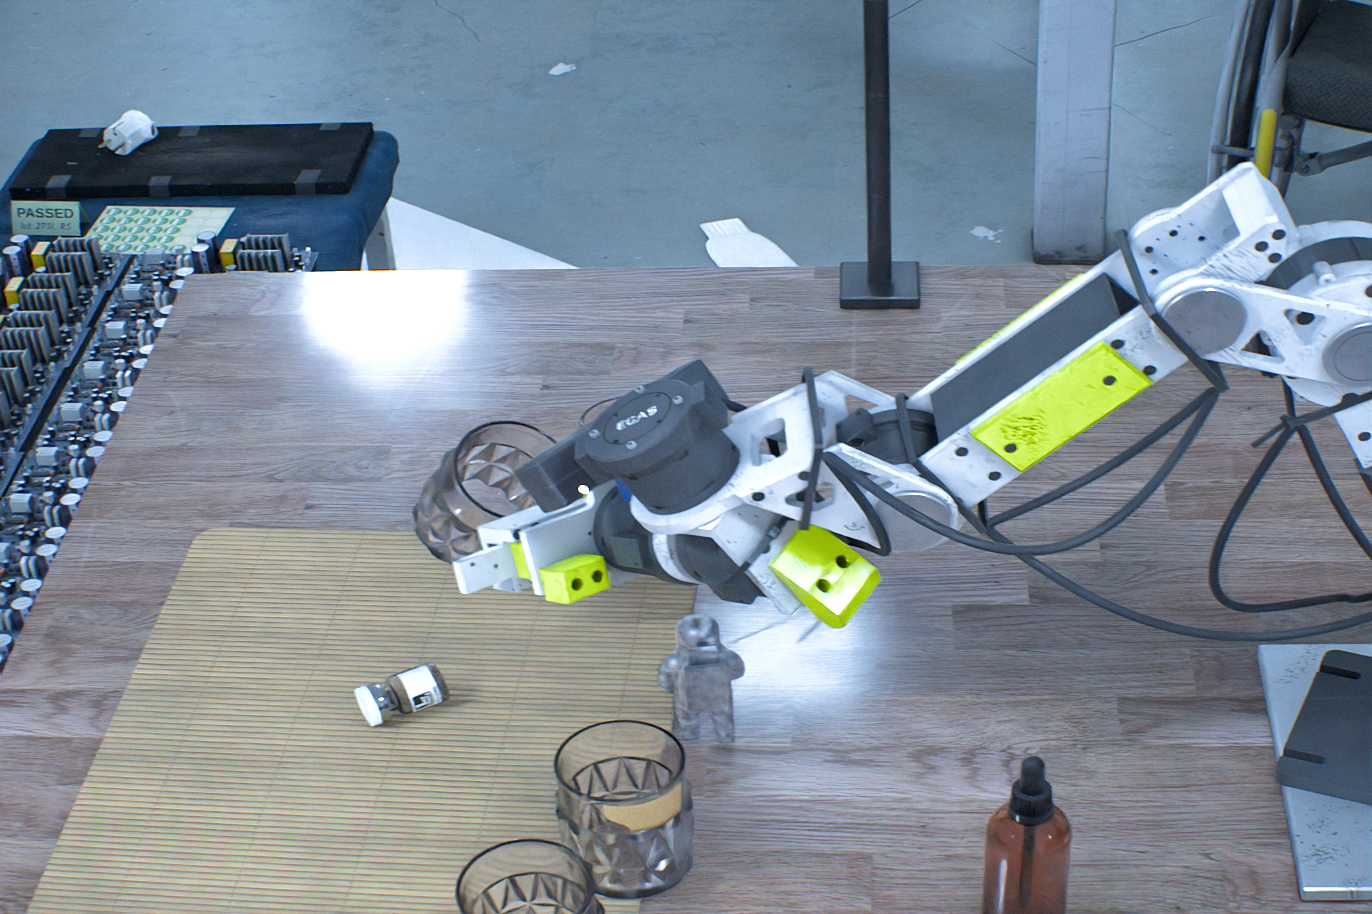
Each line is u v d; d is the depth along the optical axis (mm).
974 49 4263
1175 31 4295
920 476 1206
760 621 1552
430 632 1552
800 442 1213
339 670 1524
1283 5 3334
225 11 4580
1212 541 1597
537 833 1391
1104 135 3468
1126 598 1552
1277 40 3369
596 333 1856
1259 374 1763
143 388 1823
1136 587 1561
